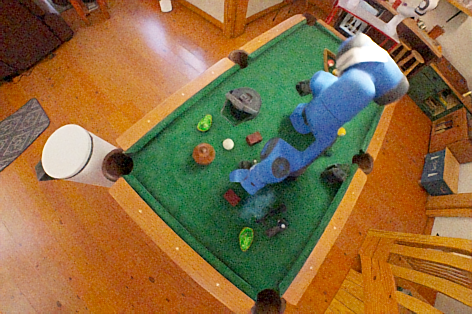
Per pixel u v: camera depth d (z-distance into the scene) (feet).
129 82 5.667
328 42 4.445
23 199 3.801
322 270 4.816
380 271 3.951
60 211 3.996
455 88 6.114
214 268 2.184
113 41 6.142
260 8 7.579
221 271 2.189
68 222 3.966
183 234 2.260
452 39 5.805
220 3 6.189
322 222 2.659
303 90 3.420
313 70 3.912
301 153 1.977
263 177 1.796
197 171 2.702
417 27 6.021
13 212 3.634
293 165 1.913
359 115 3.730
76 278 3.552
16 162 4.045
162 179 2.567
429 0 3.942
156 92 5.723
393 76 1.102
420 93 7.682
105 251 3.974
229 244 2.445
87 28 6.182
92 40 6.004
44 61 5.307
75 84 5.266
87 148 2.708
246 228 2.461
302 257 2.429
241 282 2.189
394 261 4.635
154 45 6.382
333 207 2.765
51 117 4.734
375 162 6.451
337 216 2.710
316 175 3.045
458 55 6.012
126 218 4.361
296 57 3.953
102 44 6.011
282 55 3.885
